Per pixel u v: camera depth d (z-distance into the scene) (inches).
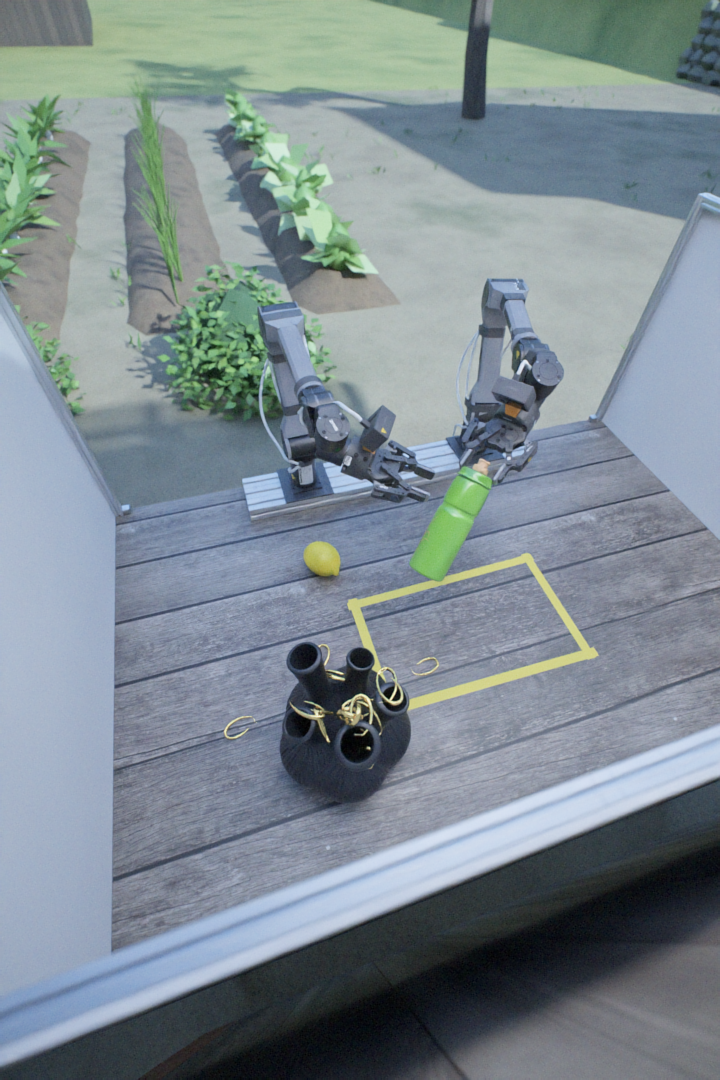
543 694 38.42
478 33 288.53
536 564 46.59
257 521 49.12
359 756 28.27
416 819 32.66
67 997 9.48
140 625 41.34
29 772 23.99
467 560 46.68
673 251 46.26
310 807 32.95
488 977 19.29
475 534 48.79
